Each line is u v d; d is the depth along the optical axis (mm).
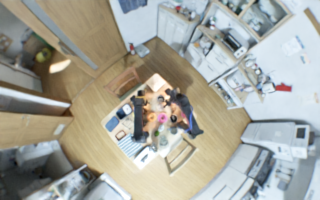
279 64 729
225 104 1864
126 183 1288
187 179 1441
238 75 1281
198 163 1538
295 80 597
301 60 421
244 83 1503
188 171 1483
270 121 1331
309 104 475
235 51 1009
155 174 1408
